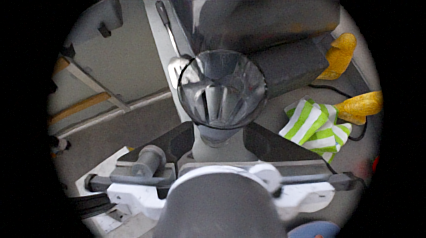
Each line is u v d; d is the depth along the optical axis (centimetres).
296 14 18.2
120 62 76.4
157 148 8.9
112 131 114.5
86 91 82.9
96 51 63.8
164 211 5.4
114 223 53.8
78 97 83.7
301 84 24.5
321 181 8.3
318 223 22.1
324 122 23.2
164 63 33.8
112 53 69.1
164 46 35.5
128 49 71.4
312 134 23.6
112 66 76.2
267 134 12.9
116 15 39.9
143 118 118.7
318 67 21.1
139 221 55.6
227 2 15.4
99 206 43.2
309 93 32.4
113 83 87.9
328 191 7.6
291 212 7.0
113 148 110.2
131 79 91.9
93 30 40.2
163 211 5.5
